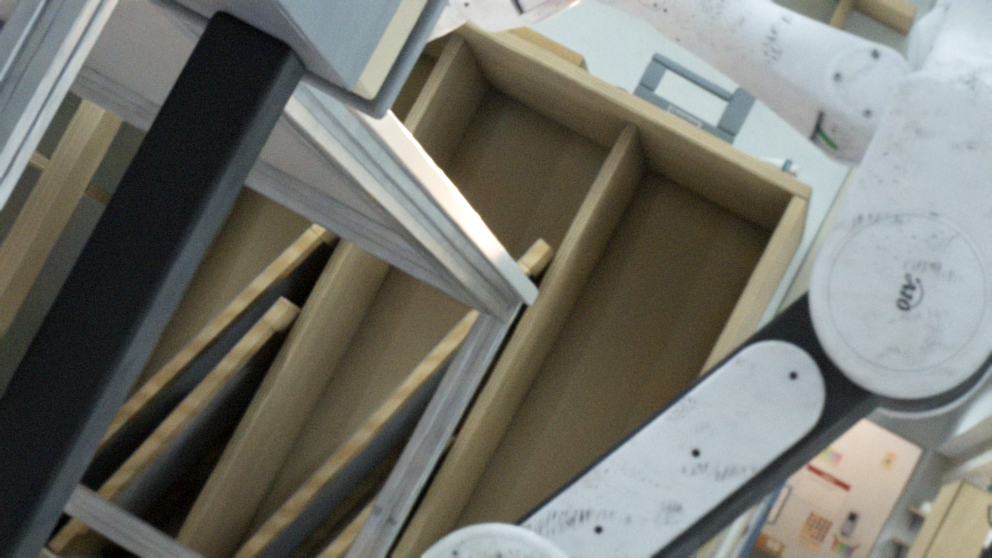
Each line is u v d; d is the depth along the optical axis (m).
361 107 0.863
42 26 1.252
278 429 3.359
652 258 3.484
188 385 3.341
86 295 0.752
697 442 1.879
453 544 1.879
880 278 1.838
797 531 19.146
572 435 3.454
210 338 3.158
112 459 3.348
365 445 3.114
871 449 19.167
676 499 1.873
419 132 3.272
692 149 3.117
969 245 1.825
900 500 17.701
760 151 3.500
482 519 3.454
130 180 0.757
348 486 3.380
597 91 3.098
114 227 0.755
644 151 3.360
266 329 3.146
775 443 1.862
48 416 0.747
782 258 3.146
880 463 19.127
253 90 0.756
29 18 1.245
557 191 3.531
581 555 1.883
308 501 3.095
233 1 0.728
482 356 2.846
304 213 2.930
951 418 17.607
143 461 3.141
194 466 3.472
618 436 3.441
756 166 3.039
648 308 3.471
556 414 3.465
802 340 1.888
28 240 3.137
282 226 3.597
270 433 3.323
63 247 3.669
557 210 3.525
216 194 0.755
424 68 3.606
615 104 3.104
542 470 3.452
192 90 0.759
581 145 3.538
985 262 1.818
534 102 3.478
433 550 1.883
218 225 0.775
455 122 3.463
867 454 19.165
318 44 0.730
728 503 1.872
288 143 2.446
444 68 3.244
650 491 1.880
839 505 19.120
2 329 3.189
